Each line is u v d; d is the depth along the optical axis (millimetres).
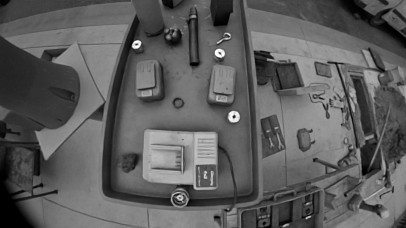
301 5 2063
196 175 265
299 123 1290
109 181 278
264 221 508
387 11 2032
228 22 545
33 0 1274
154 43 459
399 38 3168
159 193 303
